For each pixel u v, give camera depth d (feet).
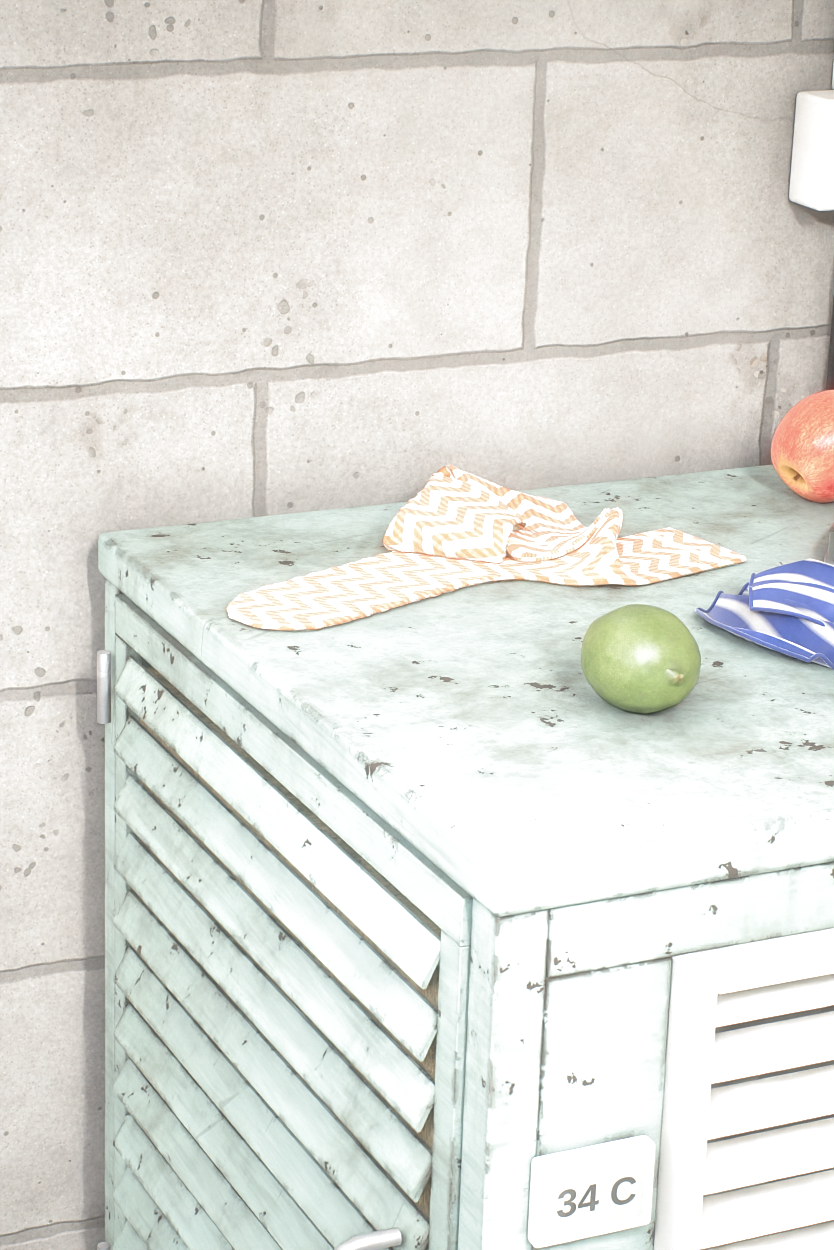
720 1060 5.183
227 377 6.652
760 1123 5.223
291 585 6.175
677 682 5.467
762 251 7.153
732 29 6.929
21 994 6.915
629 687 5.469
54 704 6.720
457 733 5.436
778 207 7.134
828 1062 5.916
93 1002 7.005
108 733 6.655
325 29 6.495
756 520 6.783
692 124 6.962
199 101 6.422
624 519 6.756
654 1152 5.167
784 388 7.303
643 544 6.531
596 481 7.154
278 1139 5.906
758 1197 5.364
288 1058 5.741
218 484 6.725
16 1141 7.032
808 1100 5.290
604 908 5.005
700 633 6.016
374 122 6.613
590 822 5.058
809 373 7.321
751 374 7.249
